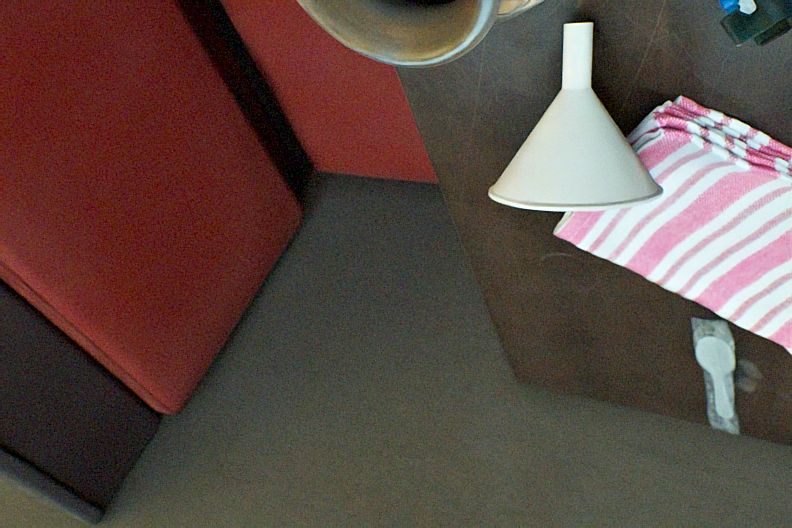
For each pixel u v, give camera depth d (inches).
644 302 26.30
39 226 31.15
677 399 30.68
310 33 38.63
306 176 49.84
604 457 32.18
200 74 37.68
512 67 20.25
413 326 39.77
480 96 21.57
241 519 35.64
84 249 33.11
